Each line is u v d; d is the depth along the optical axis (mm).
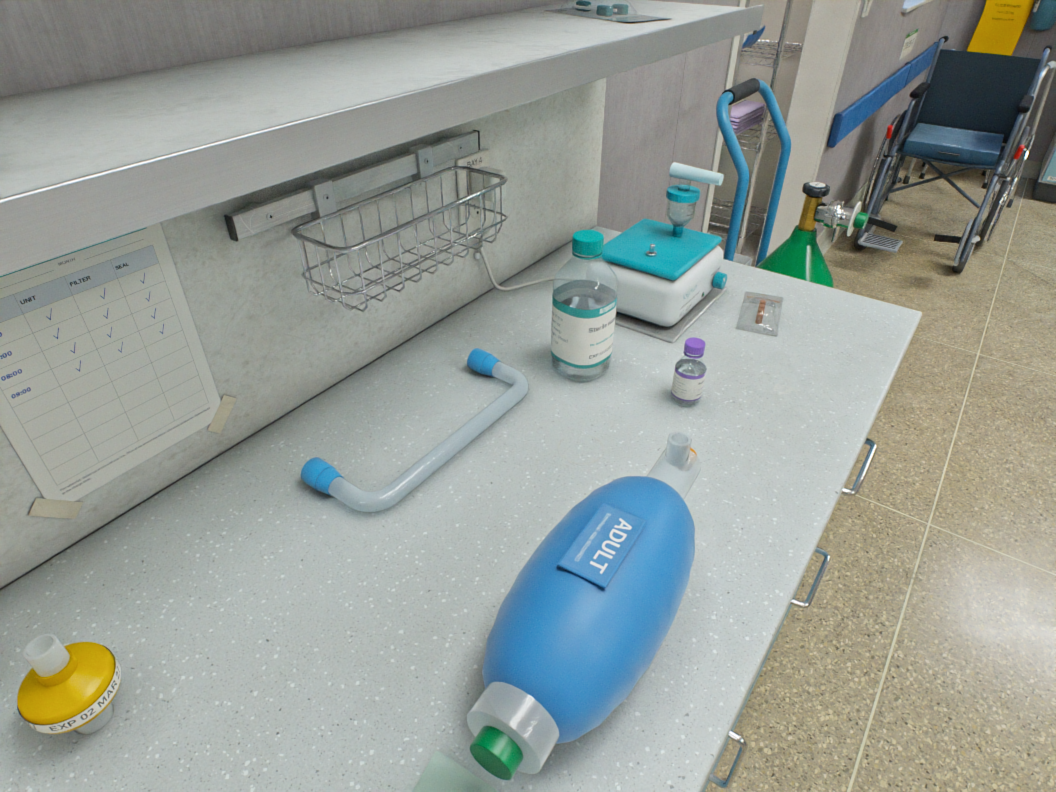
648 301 958
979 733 1386
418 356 929
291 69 561
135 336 630
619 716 512
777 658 1532
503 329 989
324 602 597
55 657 470
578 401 844
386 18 745
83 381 604
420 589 609
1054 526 1860
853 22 2402
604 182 1297
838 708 1434
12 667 543
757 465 746
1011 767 1329
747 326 995
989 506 1924
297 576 621
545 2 961
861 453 2116
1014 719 1410
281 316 765
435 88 476
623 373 895
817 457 757
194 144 377
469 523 675
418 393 858
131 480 680
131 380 642
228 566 630
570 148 1142
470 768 481
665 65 1334
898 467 2062
